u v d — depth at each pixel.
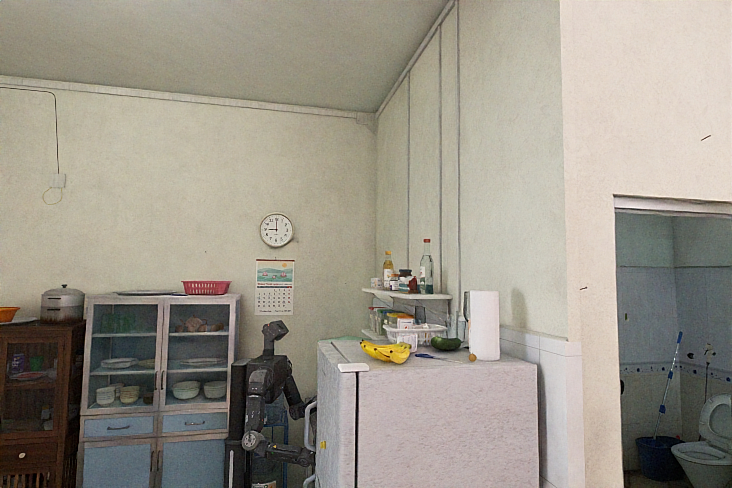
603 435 1.242
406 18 2.321
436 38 2.332
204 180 3.313
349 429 1.152
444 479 1.201
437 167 2.261
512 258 1.530
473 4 1.899
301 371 3.368
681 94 1.406
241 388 2.381
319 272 3.460
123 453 2.653
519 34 1.529
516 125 1.531
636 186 1.337
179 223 3.247
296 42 2.574
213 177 3.329
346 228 3.538
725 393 3.574
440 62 2.249
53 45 2.644
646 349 4.105
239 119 3.409
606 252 1.293
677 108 1.398
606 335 1.271
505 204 1.587
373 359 1.339
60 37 2.553
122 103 3.221
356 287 3.519
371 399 1.171
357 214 3.568
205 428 2.770
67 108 3.134
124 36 2.534
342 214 3.539
